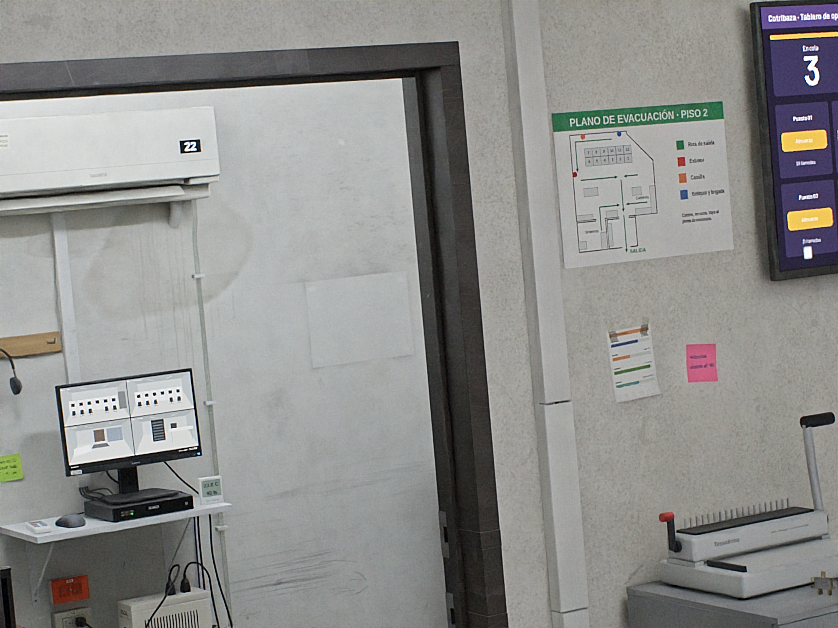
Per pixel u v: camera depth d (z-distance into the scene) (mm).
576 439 4106
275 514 6800
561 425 4040
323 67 3798
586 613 4074
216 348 6686
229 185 6703
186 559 6641
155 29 3643
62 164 6199
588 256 4113
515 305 4030
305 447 6853
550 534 4049
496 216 4006
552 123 4067
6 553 6338
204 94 6655
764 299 4344
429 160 3994
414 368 7061
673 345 4225
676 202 4222
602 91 4129
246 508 6747
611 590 4154
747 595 3912
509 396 4025
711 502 4279
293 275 6824
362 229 6953
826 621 3809
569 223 4089
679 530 4087
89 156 6242
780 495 4372
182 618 6412
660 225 4202
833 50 4329
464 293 3957
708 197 4264
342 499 6926
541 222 4010
